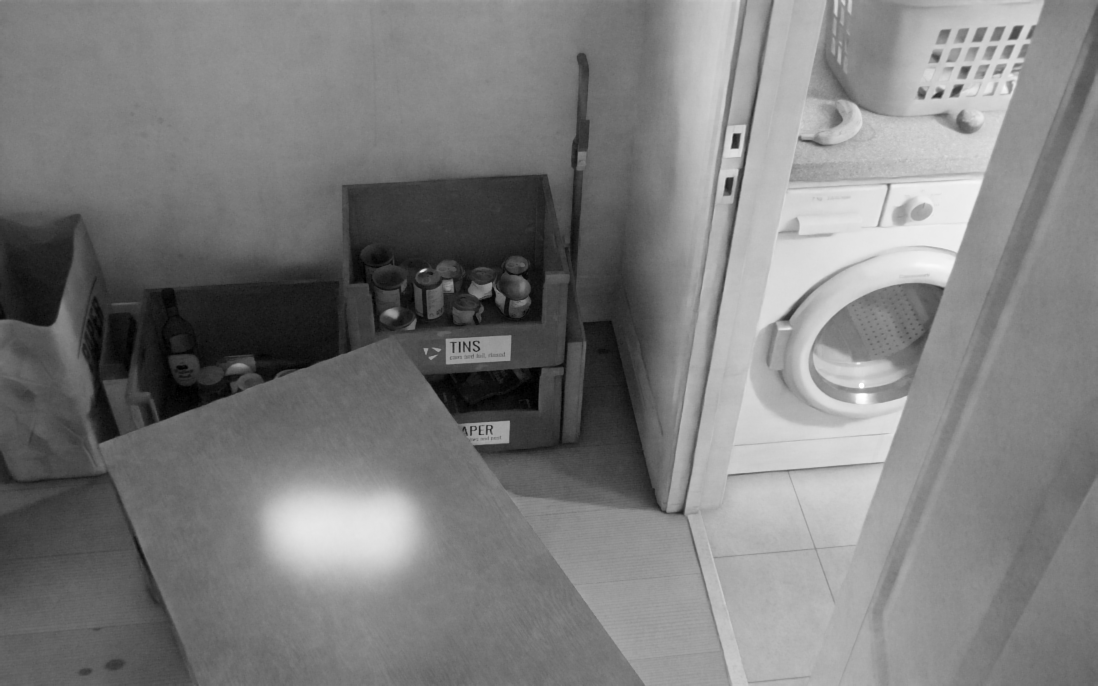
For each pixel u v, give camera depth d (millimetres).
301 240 2820
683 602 2482
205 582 1953
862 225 2238
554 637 1899
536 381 2926
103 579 2475
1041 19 895
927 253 2295
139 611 2422
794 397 2559
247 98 2540
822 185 2161
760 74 1877
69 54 2417
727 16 1853
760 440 2645
